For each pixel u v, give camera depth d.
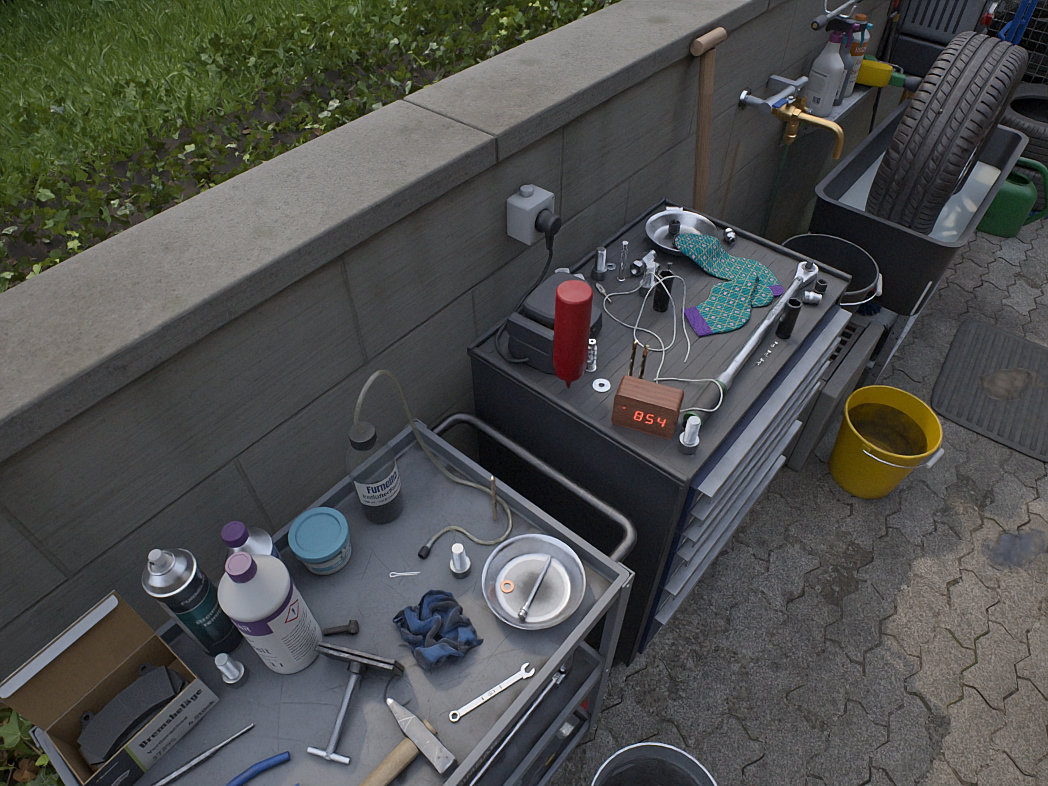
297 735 0.856
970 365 2.430
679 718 1.630
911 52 2.455
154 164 3.644
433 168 0.977
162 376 0.800
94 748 0.776
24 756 1.471
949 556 1.912
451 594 0.982
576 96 1.151
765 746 1.582
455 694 0.891
